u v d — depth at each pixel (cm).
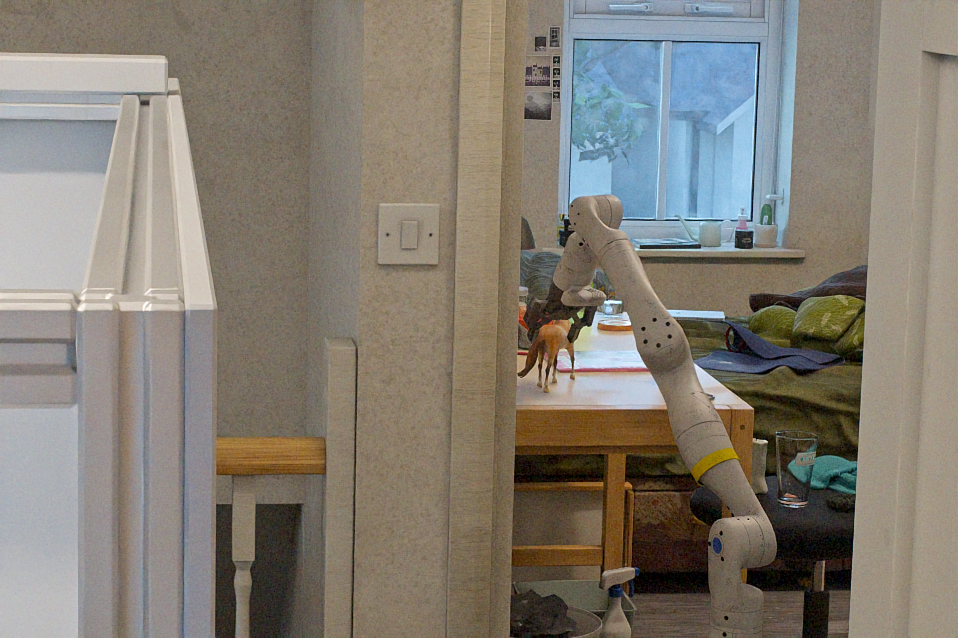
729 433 449.7
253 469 326.9
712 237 754.9
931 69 161.3
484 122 320.2
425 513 329.6
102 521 44.0
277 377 422.9
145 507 44.2
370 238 322.2
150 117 91.1
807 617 491.6
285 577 475.8
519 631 465.5
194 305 43.6
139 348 44.0
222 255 417.9
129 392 44.1
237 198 416.6
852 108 750.5
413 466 328.2
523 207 740.1
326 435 327.8
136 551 44.6
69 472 118.7
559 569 583.9
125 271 51.0
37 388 43.4
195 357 43.7
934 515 161.7
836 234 756.5
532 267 658.1
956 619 156.7
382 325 324.4
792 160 750.4
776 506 479.7
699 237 757.1
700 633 560.4
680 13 756.8
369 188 321.1
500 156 322.0
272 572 473.1
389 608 331.1
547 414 443.8
